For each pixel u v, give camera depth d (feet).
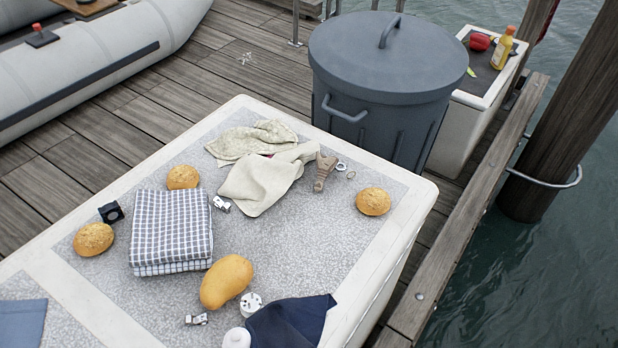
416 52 3.806
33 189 5.598
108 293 2.504
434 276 4.420
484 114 5.192
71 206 5.420
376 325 4.455
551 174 6.503
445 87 3.618
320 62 3.783
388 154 4.137
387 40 3.909
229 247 2.760
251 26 8.964
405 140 4.026
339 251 2.767
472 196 5.227
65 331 2.335
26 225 5.190
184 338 2.333
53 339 2.302
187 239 2.520
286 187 3.074
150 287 2.541
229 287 2.386
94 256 2.677
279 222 2.917
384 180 3.230
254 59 8.047
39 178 5.738
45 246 2.720
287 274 2.636
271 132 3.382
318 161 3.047
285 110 6.975
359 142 4.043
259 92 7.299
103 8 6.789
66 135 6.366
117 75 6.858
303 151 3.209
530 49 6.520
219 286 2.369
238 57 8.079
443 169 5.955
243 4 9.693
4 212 5.317
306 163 3.331
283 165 3.093
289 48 8.377
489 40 5.805
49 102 6.037
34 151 6.184
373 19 4.240
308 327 2.398
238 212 2.965
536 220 7.342
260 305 2.388
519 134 6.103
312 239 2.827
